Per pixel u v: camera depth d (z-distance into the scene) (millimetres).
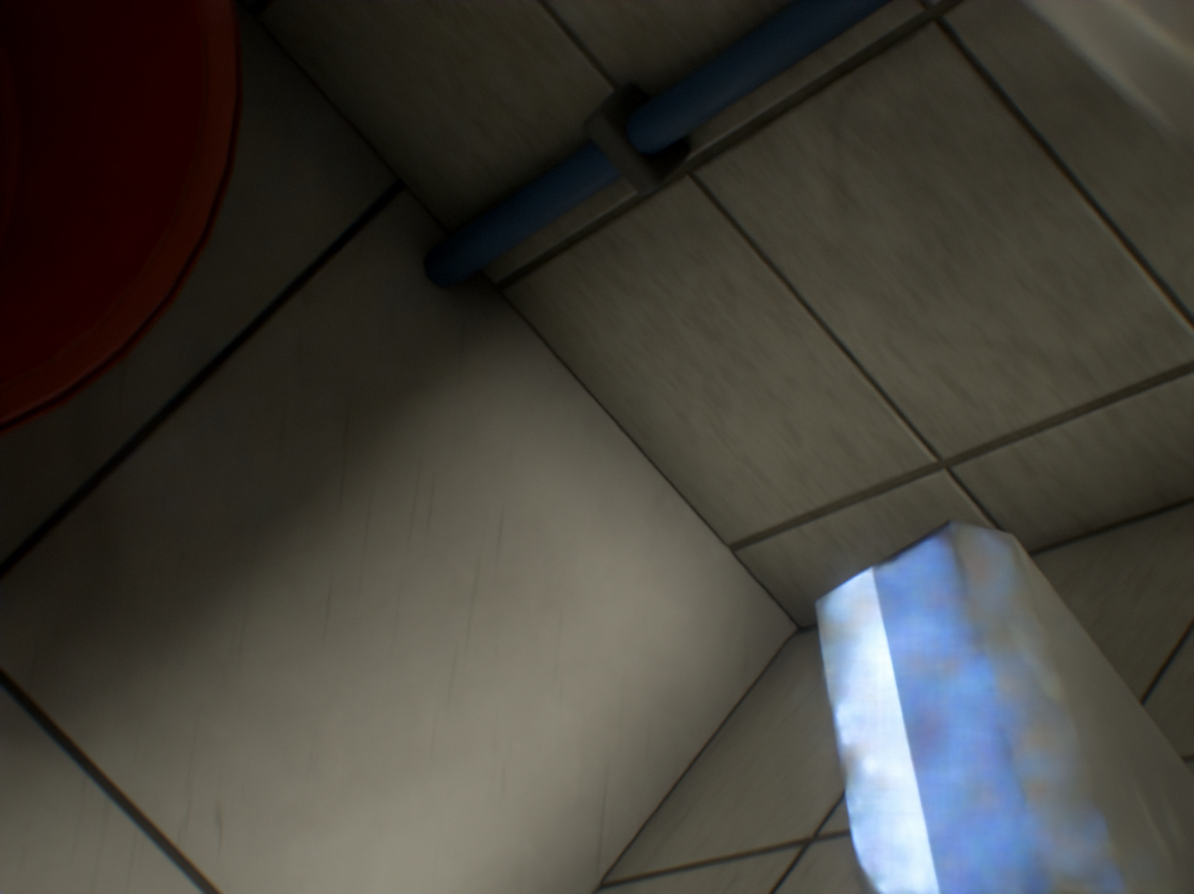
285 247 1067
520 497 1094
